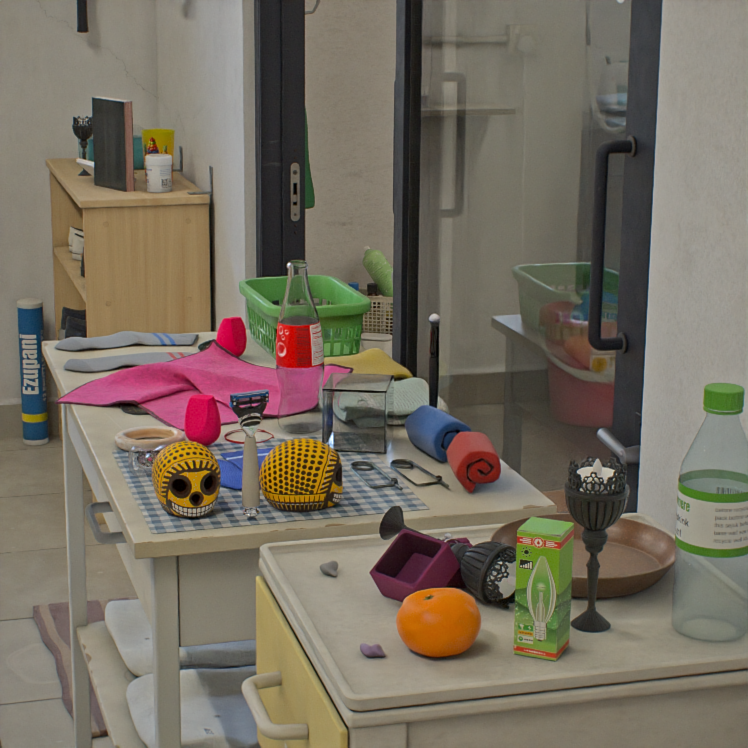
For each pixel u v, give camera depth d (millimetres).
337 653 1413
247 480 1773
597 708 1377
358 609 1506
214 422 2012
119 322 3972
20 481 4393
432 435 1963
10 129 4572
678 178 1687
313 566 1607
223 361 2416
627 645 1434
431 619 1388
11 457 4591
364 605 1515
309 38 4741
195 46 4079
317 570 1597
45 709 3110
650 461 1791
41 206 4645
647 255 1842
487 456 1859
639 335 1875
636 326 1881
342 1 4742
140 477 1912
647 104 1819
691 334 1682
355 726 1318
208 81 3953
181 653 2426
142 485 1880
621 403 1932
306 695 1440
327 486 1793
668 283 1724
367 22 4776
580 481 1426
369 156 4873
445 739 1348
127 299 3964
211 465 1774
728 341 1609
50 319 4728
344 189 4876
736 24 1556
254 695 1498
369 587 1556
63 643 3374
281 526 1761
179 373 2261
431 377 2068
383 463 1971
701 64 1626
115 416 2154
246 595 1787
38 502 4233
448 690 1330
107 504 2033
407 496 1856
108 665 2481
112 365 2383
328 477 1790
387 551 1530
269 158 3609
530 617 1400
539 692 1356
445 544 1508
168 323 4006
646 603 1525
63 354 2466
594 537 1446
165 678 1779
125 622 2559
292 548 1644
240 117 3640
